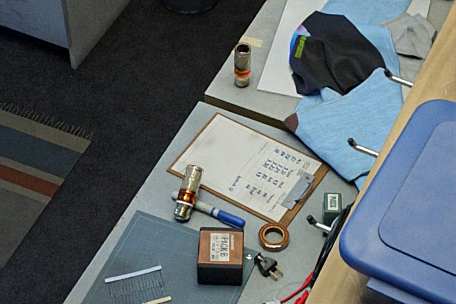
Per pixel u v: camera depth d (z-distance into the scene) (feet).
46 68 10.137
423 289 3.108
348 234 3.232
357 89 5.778
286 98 5.932
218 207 5.422
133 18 10.614
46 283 8.538
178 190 5.492
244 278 5.130
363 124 5.631
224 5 10.757
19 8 9.747
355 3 6.424
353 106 5.713
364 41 6.032
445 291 3.101
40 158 9.384
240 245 5.074
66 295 8.466
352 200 5.461
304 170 5.570
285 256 5.227
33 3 9.603
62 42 9.827
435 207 3.291
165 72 10.122
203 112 5.855
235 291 5.080
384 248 3.199
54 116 9.732
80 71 10.116
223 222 5.359
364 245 3.206
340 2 6.429
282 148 5.669
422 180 3.362
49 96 9.896
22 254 8.721
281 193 5.468
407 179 3.364
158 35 10.456
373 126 5.619
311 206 5.433
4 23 10.014
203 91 9.963
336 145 5.542
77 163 9.367
